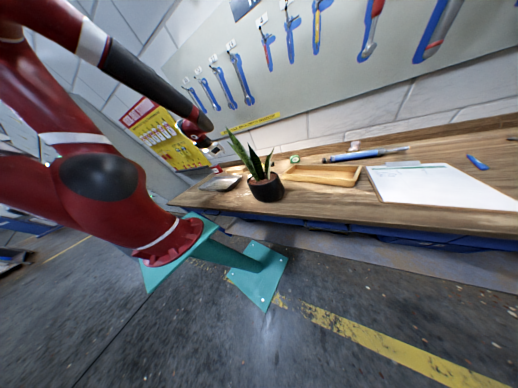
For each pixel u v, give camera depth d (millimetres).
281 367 533
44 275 1605
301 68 496
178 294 924
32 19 176
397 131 581
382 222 275
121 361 688
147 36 558
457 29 346
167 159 1359
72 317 994
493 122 464
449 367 440
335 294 688
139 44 591
